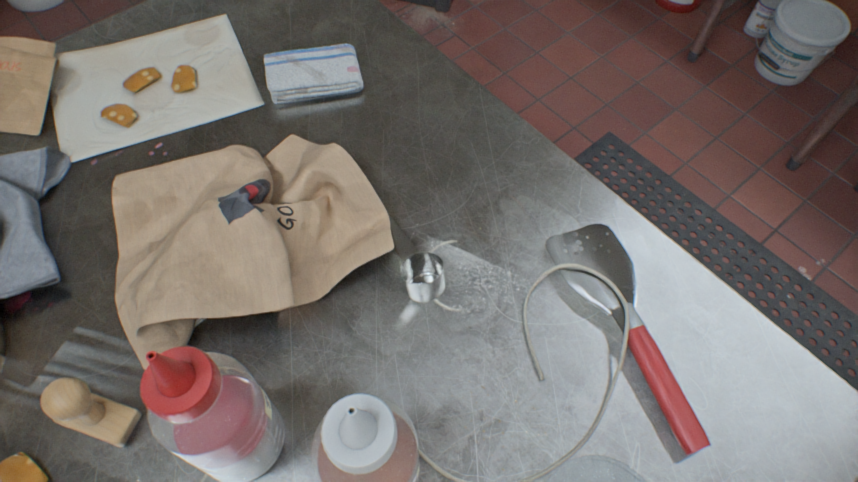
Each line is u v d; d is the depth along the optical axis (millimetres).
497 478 484
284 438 497
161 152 650
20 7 2105
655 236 608
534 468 489
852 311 1584
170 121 671
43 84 667
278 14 770
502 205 623
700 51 2011
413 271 573
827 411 518
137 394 513
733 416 514
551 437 502
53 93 687
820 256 1670
